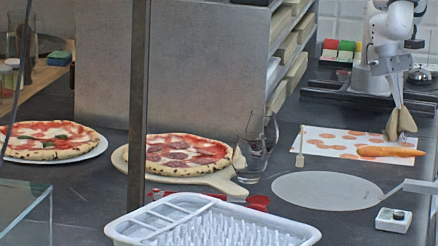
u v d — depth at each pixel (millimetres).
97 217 2494
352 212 2604
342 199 2679
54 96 3390
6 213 2489
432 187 2650
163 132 3088
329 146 3063
